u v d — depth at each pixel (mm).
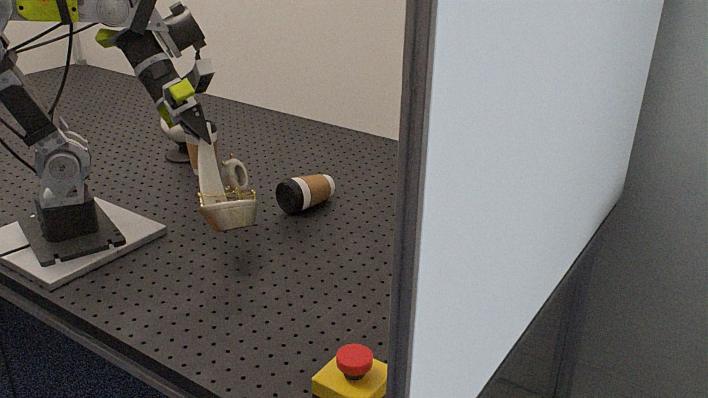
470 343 679
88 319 874
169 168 1348
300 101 1652
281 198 1163
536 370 1636
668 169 1285
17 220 1084
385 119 1523
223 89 1796
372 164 1388
